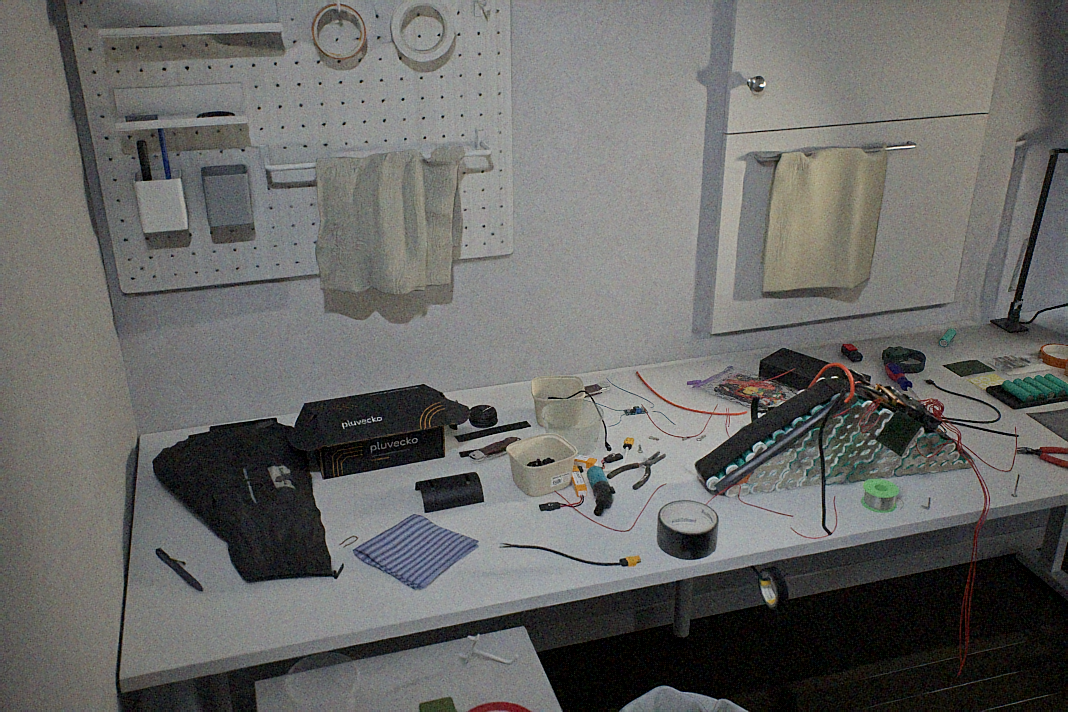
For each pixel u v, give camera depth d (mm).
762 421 1800
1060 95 2314
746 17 1999
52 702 1031
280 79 1797
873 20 2081
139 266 1857
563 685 2424
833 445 1794
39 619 1020
